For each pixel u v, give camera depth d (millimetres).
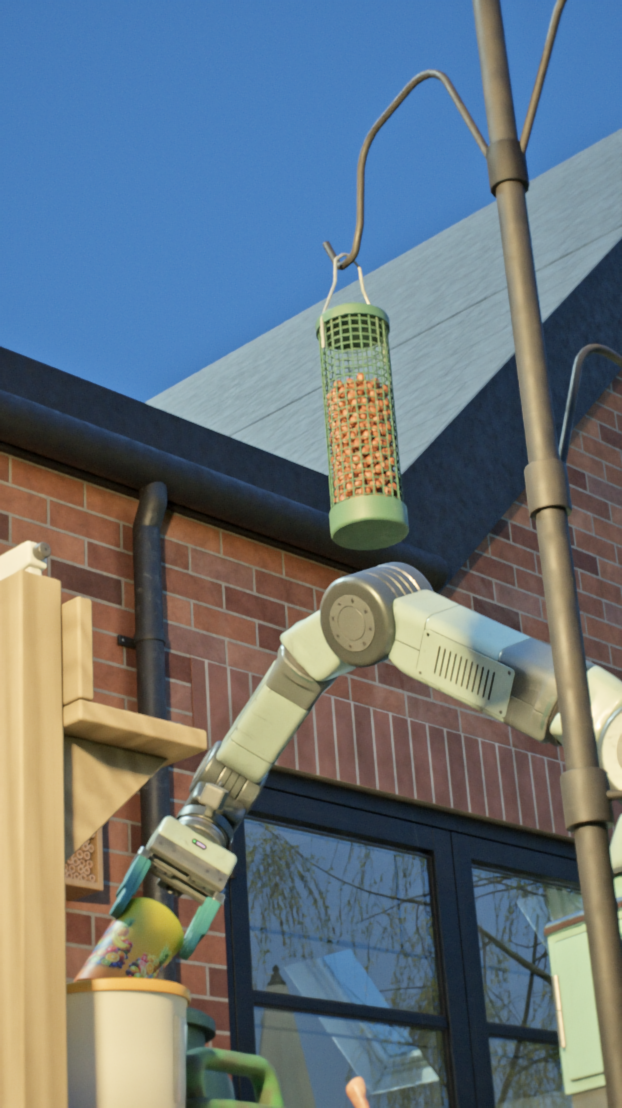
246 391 9959
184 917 4530
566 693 1466
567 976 1859
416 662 2070
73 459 4637
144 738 1681
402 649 2079
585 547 6323
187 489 4854
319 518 5166
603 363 6637
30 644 1640
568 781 1437
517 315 1600
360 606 2091
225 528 5068
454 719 5519
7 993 1527
